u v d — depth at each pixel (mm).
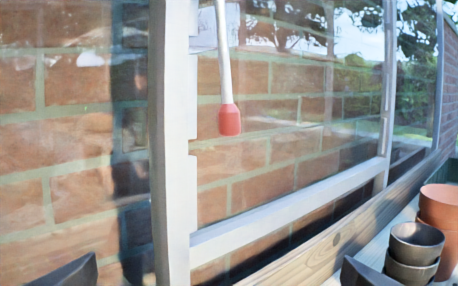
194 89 382
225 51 334
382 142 839
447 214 526
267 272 475
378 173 823
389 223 864
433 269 431
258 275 468
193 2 360
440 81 1353
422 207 577
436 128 1399
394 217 892
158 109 354
